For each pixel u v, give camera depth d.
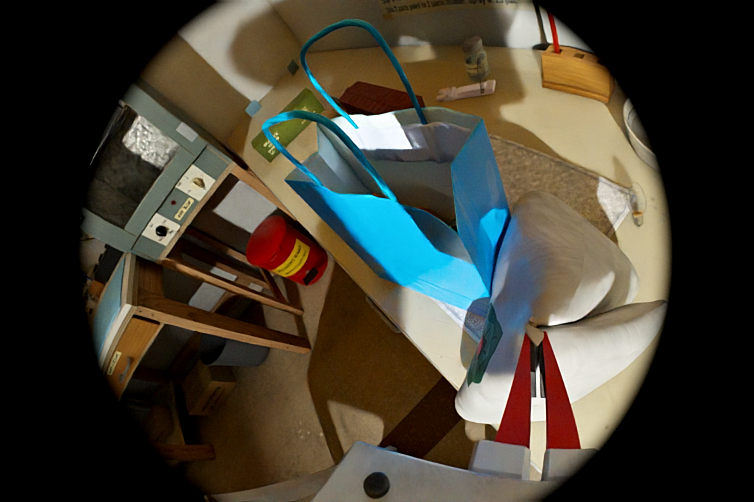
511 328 0.155
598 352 0.124
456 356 0.309
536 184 0.344
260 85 1.165
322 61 1.001
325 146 0.255
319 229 0.537
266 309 1.668
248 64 1.085
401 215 0.168
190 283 1.452
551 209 0.214
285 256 1.312
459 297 0.276
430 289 0.311
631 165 0.288
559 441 0.062
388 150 0.242
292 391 1.303
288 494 0.489
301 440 1.159
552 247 0.172
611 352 0.126
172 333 1.528
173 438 1.313
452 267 0.197
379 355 1.160
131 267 0.794
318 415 1.176
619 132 0.312
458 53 0.571
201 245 1.388
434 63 0.599
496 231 0.220
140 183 1.040
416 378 1.040
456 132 0.183
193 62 0.950
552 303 0.130
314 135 0.729
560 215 0.210
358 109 0.547
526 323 0.121
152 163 1.034
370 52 0.810
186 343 1.593
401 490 0.051
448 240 0.152
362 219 0.210
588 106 0.352
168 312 0.796
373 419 1.049
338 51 0.966
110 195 0.915
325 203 0.237
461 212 0.148
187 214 0.870
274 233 1.294
